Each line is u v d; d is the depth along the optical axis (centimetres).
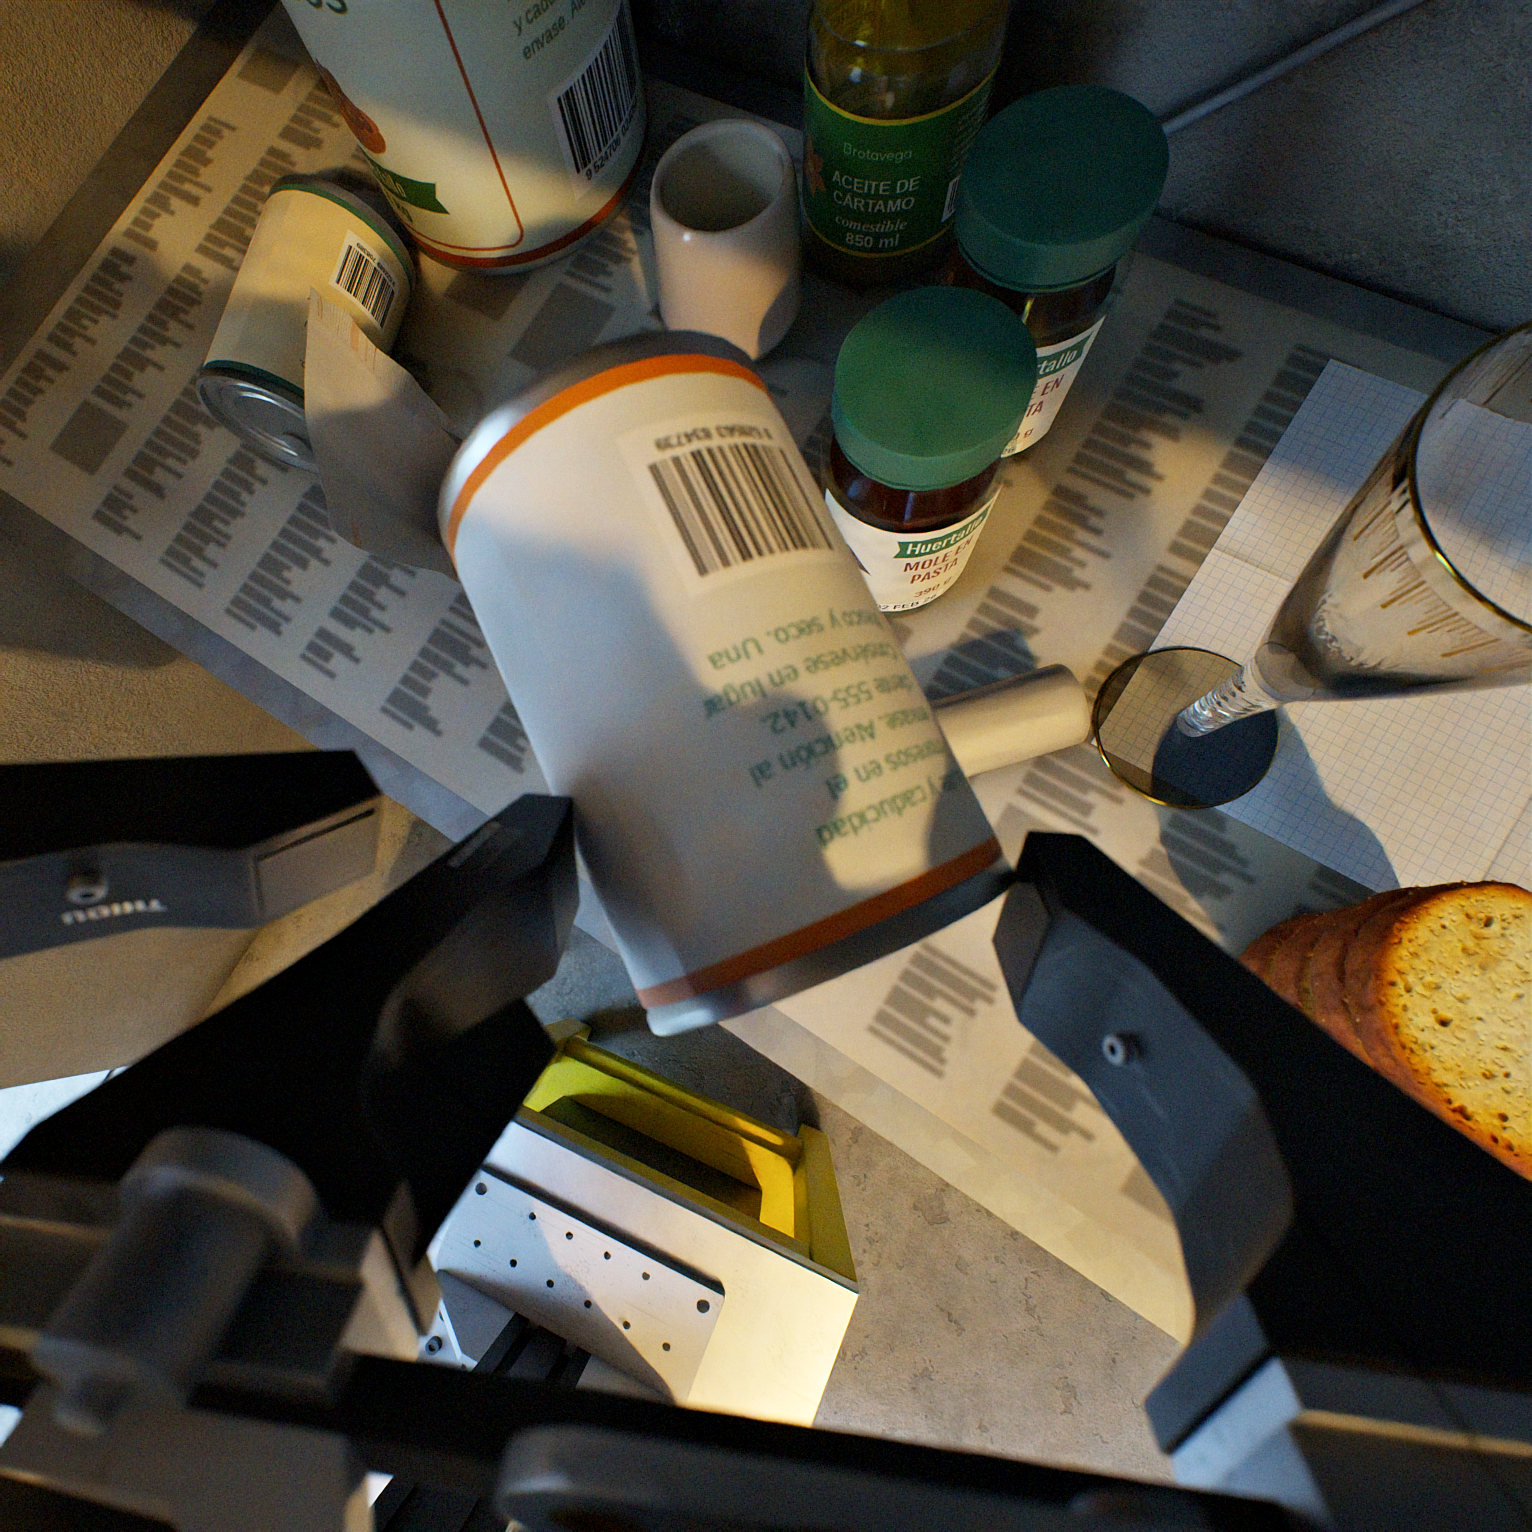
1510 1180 7.6
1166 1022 9.8
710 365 13.2
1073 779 33.2
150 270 47.1
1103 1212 30.3
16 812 9.0
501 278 42.6
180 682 79.9
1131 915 10.9
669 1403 6.7
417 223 41.2
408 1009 10.1
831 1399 92.4
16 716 67.5
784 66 41.6
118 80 50.8
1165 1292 29.5
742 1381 51.7
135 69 51.2
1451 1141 7.9
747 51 42.0
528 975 12.8
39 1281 7.1
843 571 13.2
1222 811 32.0
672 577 12.1
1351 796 31.2
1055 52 34.2
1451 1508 5.7
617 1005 104.6
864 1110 32.4
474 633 39.2
